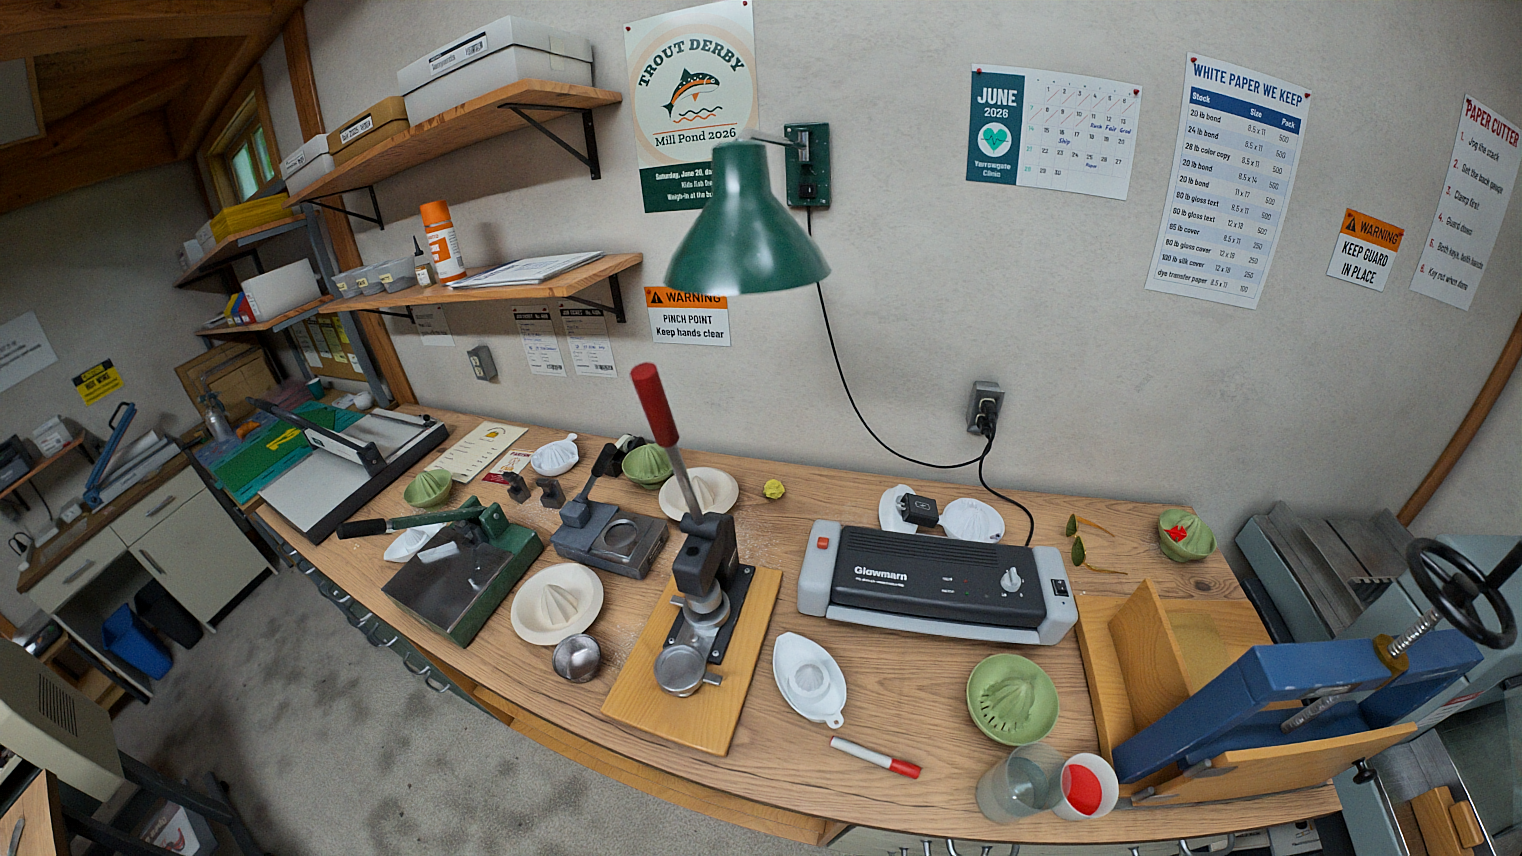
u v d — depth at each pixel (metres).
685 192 0.787
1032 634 0.555
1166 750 0.294
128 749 0.618
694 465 1.067
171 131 1.020
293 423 1.031
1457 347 0.311
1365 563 0.476
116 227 0.920
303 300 1.120
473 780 1.023
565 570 0.749
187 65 0.769
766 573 0.747
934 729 0.498
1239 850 0.453
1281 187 0.417
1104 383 0.730
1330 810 0.197
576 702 0.560
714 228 0.363
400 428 1.193
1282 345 0.539
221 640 1.250
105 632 0.790
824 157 0.667
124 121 0.770
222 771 0.763
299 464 1.031
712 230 0.364
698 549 0.585
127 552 1.063
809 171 0.687
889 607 0.612
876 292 0.791
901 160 0.650
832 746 0.492
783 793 0.447
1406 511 0.500
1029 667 0.510
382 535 0.860
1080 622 0.570
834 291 0.815
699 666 0.567
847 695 0.561
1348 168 0.334
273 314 1.017
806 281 0.368
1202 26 0.353
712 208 0.370
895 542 0.693
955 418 0.879
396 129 0.610
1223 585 0.575
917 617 0.614
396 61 0.750
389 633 0.956
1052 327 0.714
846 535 0.718
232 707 0.995
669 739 0.501
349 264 1.181
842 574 0.648
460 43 0.489
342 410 1.459
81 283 0.800
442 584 0.669
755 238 0.355
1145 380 0.694
